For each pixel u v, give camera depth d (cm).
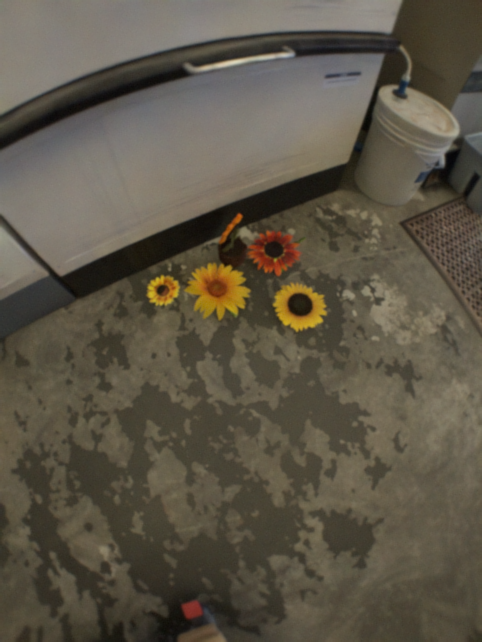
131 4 31.9
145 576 59.6
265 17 41.9
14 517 63.8
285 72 55.2
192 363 83.2
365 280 93.3
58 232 65.0
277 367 82.5
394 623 51.5
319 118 71.9
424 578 55.5
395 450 72.2
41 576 56.9
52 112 38.6
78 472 70.8
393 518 64.5
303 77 58.2
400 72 88.7
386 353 83.4
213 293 87.1
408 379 80.1
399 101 77.9
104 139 51.7
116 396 79.4
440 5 62.5
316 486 69.5
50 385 80.4
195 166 68.8
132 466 71.9
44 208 57.5
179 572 60.5
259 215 99.7
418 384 79.4
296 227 102.0
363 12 45.3
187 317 88.8
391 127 79.9
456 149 95.3
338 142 83.8
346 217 103.9
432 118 77.4
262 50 45.2
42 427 75.4
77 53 35.1
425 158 82.2
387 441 73.3
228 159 71.7
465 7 58.8
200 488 69.9
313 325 84.5
